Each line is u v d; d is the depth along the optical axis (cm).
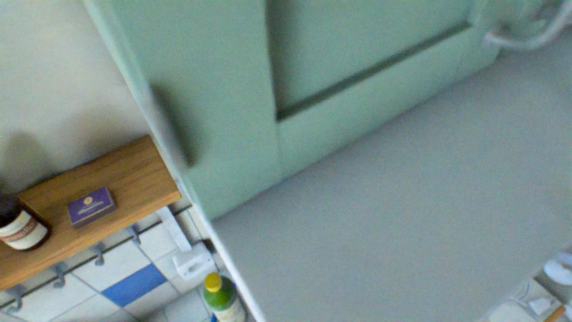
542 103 29.9
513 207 23.9
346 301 20.5
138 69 13.9
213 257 93.5
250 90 17.9
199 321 93.5
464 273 21.2
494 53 31.7
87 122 49.3
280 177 25.0
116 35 14.5
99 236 46.5
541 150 26.8
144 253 75.5
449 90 31.4
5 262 43.6
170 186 49.6
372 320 19.8
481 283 20.8
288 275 21.6
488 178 25.4
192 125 17.3
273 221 24.0
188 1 13.2
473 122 28.9
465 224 23.2
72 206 46.4
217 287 71.0
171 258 82.5
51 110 45.4
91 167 52.4
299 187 25.6
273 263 22.2
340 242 22.8
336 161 27.0
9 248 44.7
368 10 20.1
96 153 53.4
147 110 14.7
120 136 53.8
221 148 19.6
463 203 24.2
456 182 25.3
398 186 25.3
